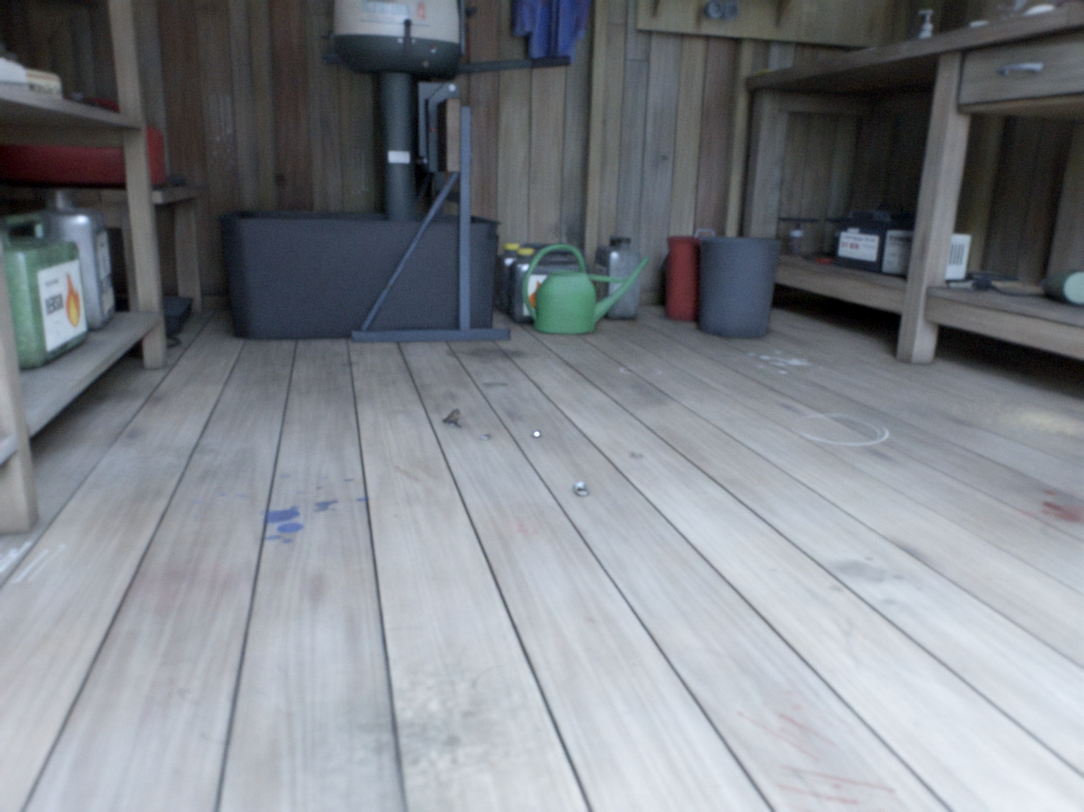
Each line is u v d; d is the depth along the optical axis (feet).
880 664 2.824
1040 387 6.939
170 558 3.418
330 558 3.467
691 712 2.532
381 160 9.635
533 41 9.356
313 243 7.667
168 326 7.911
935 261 7.453
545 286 8.549
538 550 3.596
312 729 2.404
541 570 3.414
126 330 5.718
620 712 2.521
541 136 10.028
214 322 8.617
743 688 2.664
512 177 10.063
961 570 3.539
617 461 4.772
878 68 8.151
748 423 5.609
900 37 10.564
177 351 7.231
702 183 10.708
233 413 5.459
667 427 5.454
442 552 3.550
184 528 3.705
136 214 6.268
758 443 5.183
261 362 6.917
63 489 4.105
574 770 2.284
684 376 6.904
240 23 8.907
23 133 5.958
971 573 3.515
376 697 2.560
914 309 7.613
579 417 5.626
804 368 7.364
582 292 8.541
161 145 7.049
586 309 8.608
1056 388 6.922
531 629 2.967
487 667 2.730
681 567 3.486
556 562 3.490
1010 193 9.065
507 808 2.124
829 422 5.707
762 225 10.533
